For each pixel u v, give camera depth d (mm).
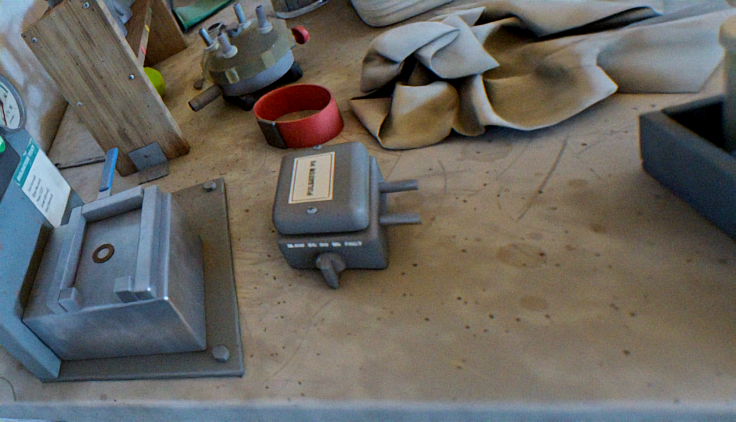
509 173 278
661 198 224
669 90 254
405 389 233
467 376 221
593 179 248
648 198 227
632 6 287
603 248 224
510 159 284
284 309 307
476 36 346
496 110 312
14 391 415
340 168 298
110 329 334
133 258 336
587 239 230
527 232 249
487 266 250
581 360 201
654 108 254
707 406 171
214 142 503
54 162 755
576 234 235
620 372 191
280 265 334
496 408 208
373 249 275
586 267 223
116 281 307
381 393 238
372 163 310
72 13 451
